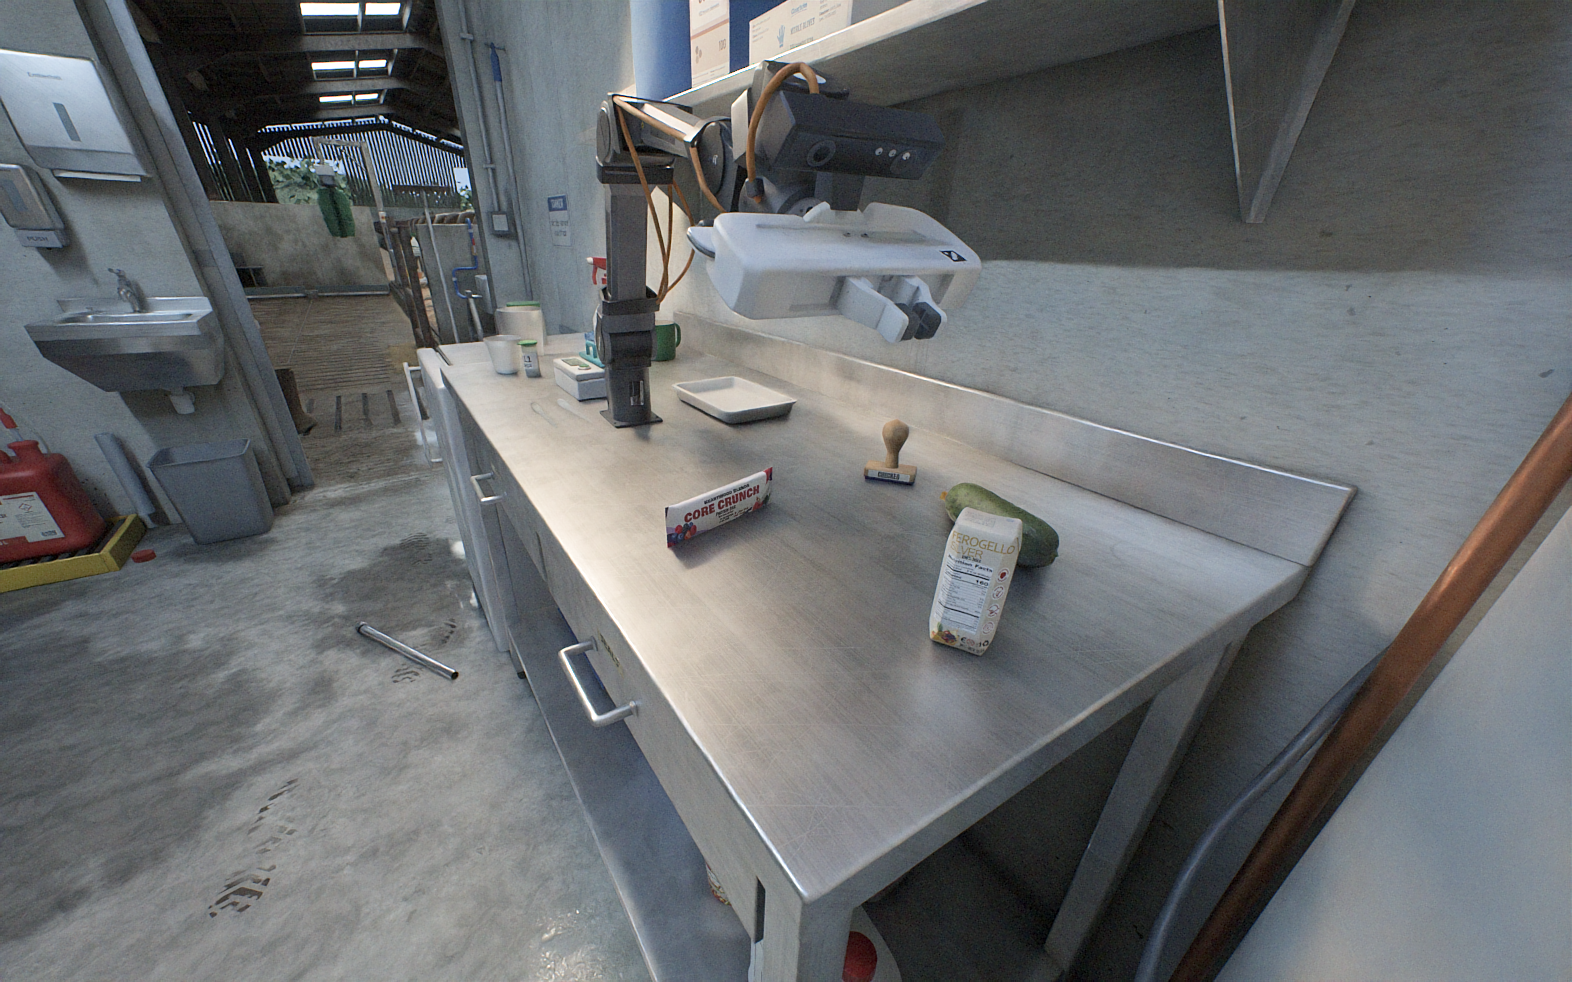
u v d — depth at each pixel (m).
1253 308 0.541
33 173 1.985
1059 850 0.880
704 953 0.874
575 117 1.826
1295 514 0.539
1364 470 0.506
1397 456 0.489
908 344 0.901
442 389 1.369
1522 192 0.414
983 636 0.417
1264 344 0.540
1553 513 0.434
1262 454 0.560
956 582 0.409
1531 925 0.202
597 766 1.179
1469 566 0.439
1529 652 0.229
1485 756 0.232
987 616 0.408
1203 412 0.592
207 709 1.584
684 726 0.370
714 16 0.843
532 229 2.543
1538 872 0.203
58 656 1.785
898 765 0.341
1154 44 0.561
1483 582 0.438
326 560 2.285
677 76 0.943
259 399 2.675
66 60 1.880
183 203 2.323
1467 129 0.427
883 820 0.309
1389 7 0.444
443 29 2.421
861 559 0.553
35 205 1.980
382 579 2.164
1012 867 0.973
